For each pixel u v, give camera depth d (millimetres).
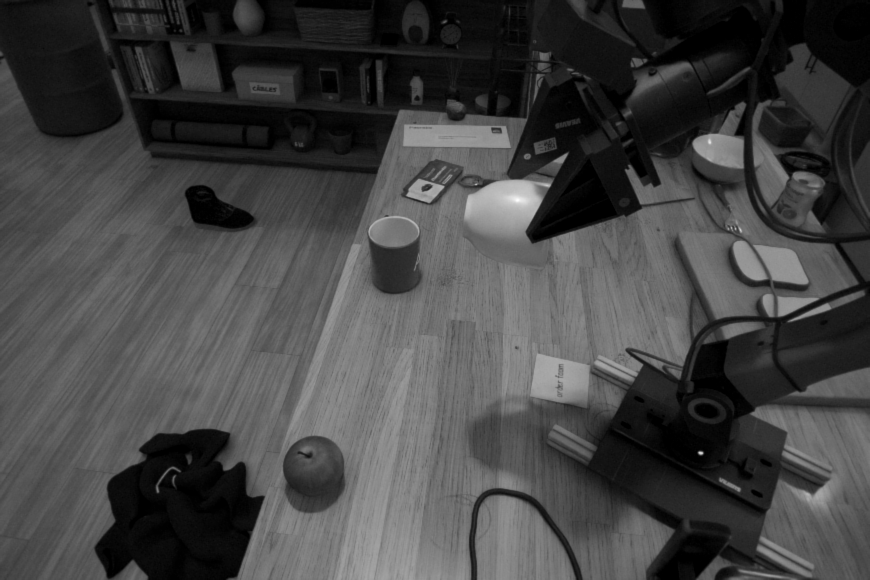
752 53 391
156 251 2383
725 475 639
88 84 2976
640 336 848
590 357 815
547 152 510
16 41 2716
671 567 537
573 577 589
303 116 2771
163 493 1485
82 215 2561
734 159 1211
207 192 2437
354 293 902
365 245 993
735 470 644
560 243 1011
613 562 601
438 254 979
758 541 593
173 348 1990
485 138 1288
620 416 696
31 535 1488
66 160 2915
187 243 2427
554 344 832
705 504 623
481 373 789
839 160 3051
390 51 2419
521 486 665
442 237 1015
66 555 1453
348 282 921
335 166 2875
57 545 1471
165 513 1494
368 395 756
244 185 2772
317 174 2861
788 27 410
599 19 380
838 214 2496
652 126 418
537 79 3823
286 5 2529
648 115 414
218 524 1484
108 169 2857
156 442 1635
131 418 1771
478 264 962
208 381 1888
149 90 2689
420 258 970
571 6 376
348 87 2761
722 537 488
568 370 793
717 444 612
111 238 2441
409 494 654
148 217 2560
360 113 2847
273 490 653
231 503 1487
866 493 664
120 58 2593
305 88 2766
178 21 2469
